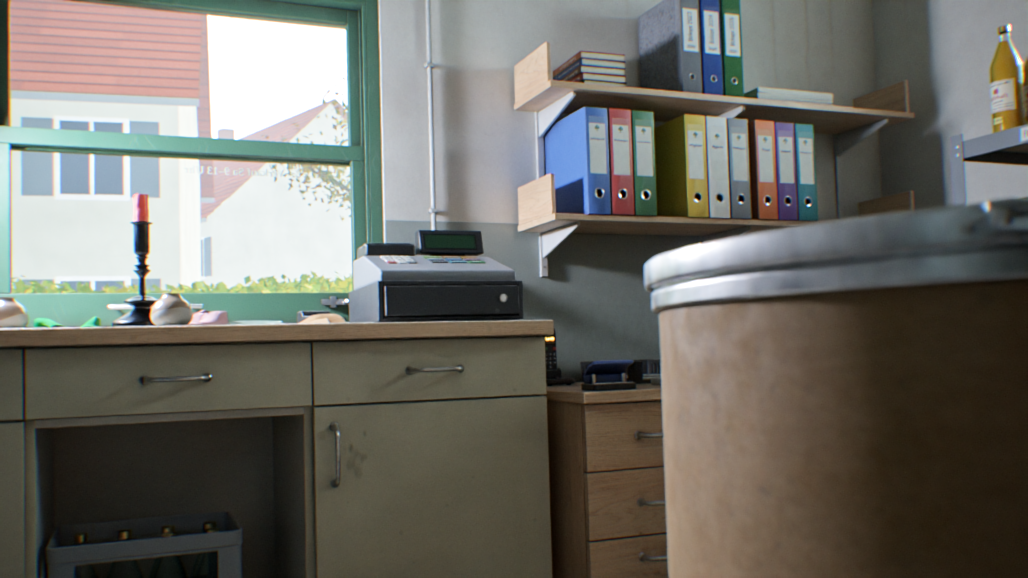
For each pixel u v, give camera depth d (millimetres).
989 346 441
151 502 2472
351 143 2844
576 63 2826
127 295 2539
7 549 1874
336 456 2088
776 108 3043
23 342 1880
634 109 3002
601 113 2761
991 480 439
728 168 2932
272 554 2581
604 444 2274
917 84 3372
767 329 531
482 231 2917
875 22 3559
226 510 2542
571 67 2860
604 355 3053
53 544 2045
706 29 2943
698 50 2928
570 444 2333
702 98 2908
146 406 1987
